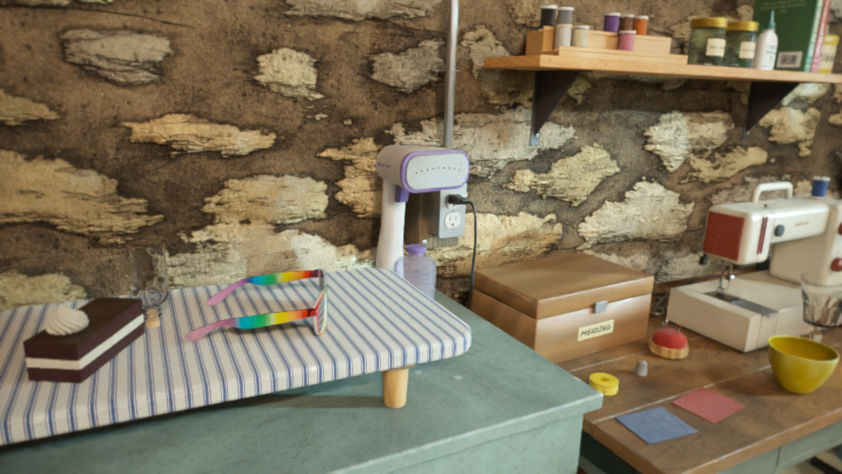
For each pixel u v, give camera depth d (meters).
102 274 0.949
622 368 1.031
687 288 1.238
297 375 0.596
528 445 0.739
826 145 1.841
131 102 0.910
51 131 0.870
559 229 1.372
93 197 0.897
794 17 1.349
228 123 0.978
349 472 0.600
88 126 0.888
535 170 1.306
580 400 0.746
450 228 1.097
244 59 0.968
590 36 1.107
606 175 1.411
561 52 1.027
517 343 0.906
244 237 1.018
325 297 0.701
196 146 0.955
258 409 0.701
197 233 0.997
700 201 1.621
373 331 0.689
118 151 0.916
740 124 1.610
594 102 1.354
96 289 0.950
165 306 0.746
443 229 1.090
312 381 0.605
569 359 1.055
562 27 1.036
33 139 0.860
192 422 0.671
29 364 0.550
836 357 0.947
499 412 0.711
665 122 1.451
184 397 0.550
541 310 0.988
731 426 0.860
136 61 0.886
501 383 0.781
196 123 0.944
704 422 0.869
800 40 1.343
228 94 0.970
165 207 0.967
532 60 0.995
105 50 0.863
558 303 1.006
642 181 1.485
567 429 0.767
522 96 1.238
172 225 0.984
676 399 0.929
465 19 1.141
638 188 1.474
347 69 1.057
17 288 0.881
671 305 1.234
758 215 1.096
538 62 0.982
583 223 1.431
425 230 1.127
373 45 1.074
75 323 0.556
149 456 0.608
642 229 1.502
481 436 0.676
